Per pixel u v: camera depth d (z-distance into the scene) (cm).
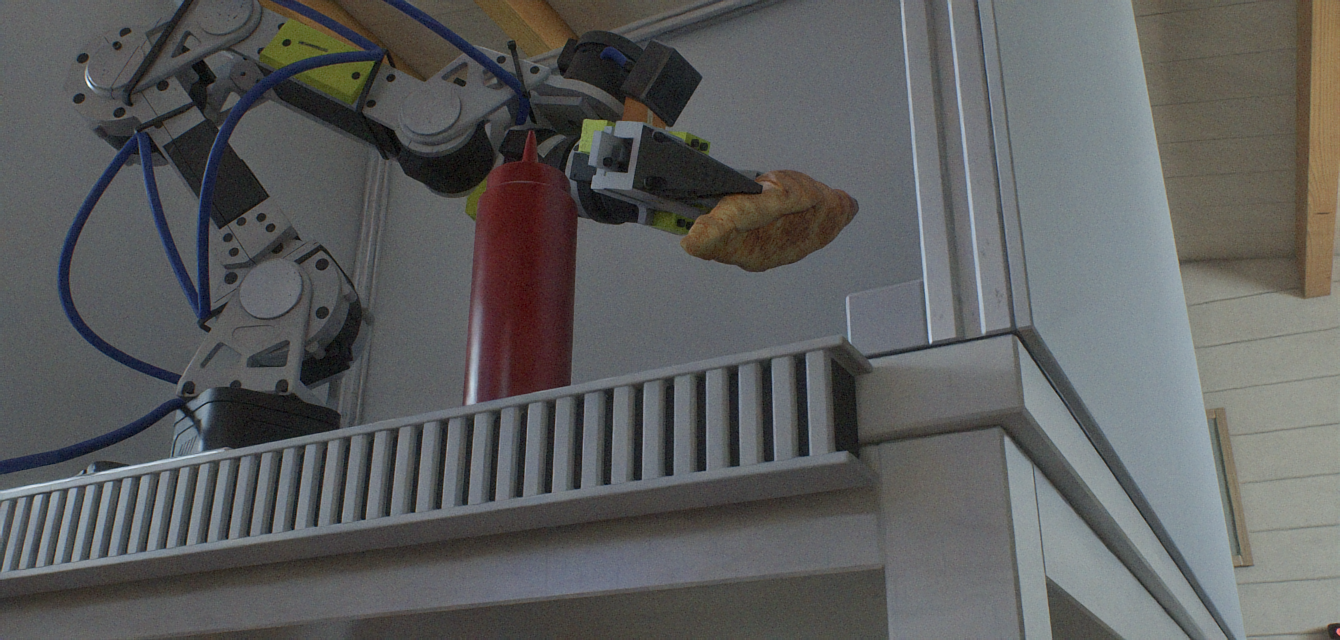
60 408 142.3
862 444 41.6
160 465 52.6
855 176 157.1
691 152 67.3
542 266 60.4
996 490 38.6
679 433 40.4
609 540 45.0
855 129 159.8
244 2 84.7
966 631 37.4
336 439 48.1
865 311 42.3
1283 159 300.7
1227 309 353.9
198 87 86.9
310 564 51.8
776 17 173.5
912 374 40.4
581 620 77.2
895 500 40.1
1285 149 296.1
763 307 156.7
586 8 285.0
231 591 53.5
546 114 83.5
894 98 158.6
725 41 176.6
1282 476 331.1
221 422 70.7
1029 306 39.3
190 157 80.3
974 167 42.1
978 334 40.5
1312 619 315.3
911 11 45.8
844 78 163.7
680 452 40.1
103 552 52.8
